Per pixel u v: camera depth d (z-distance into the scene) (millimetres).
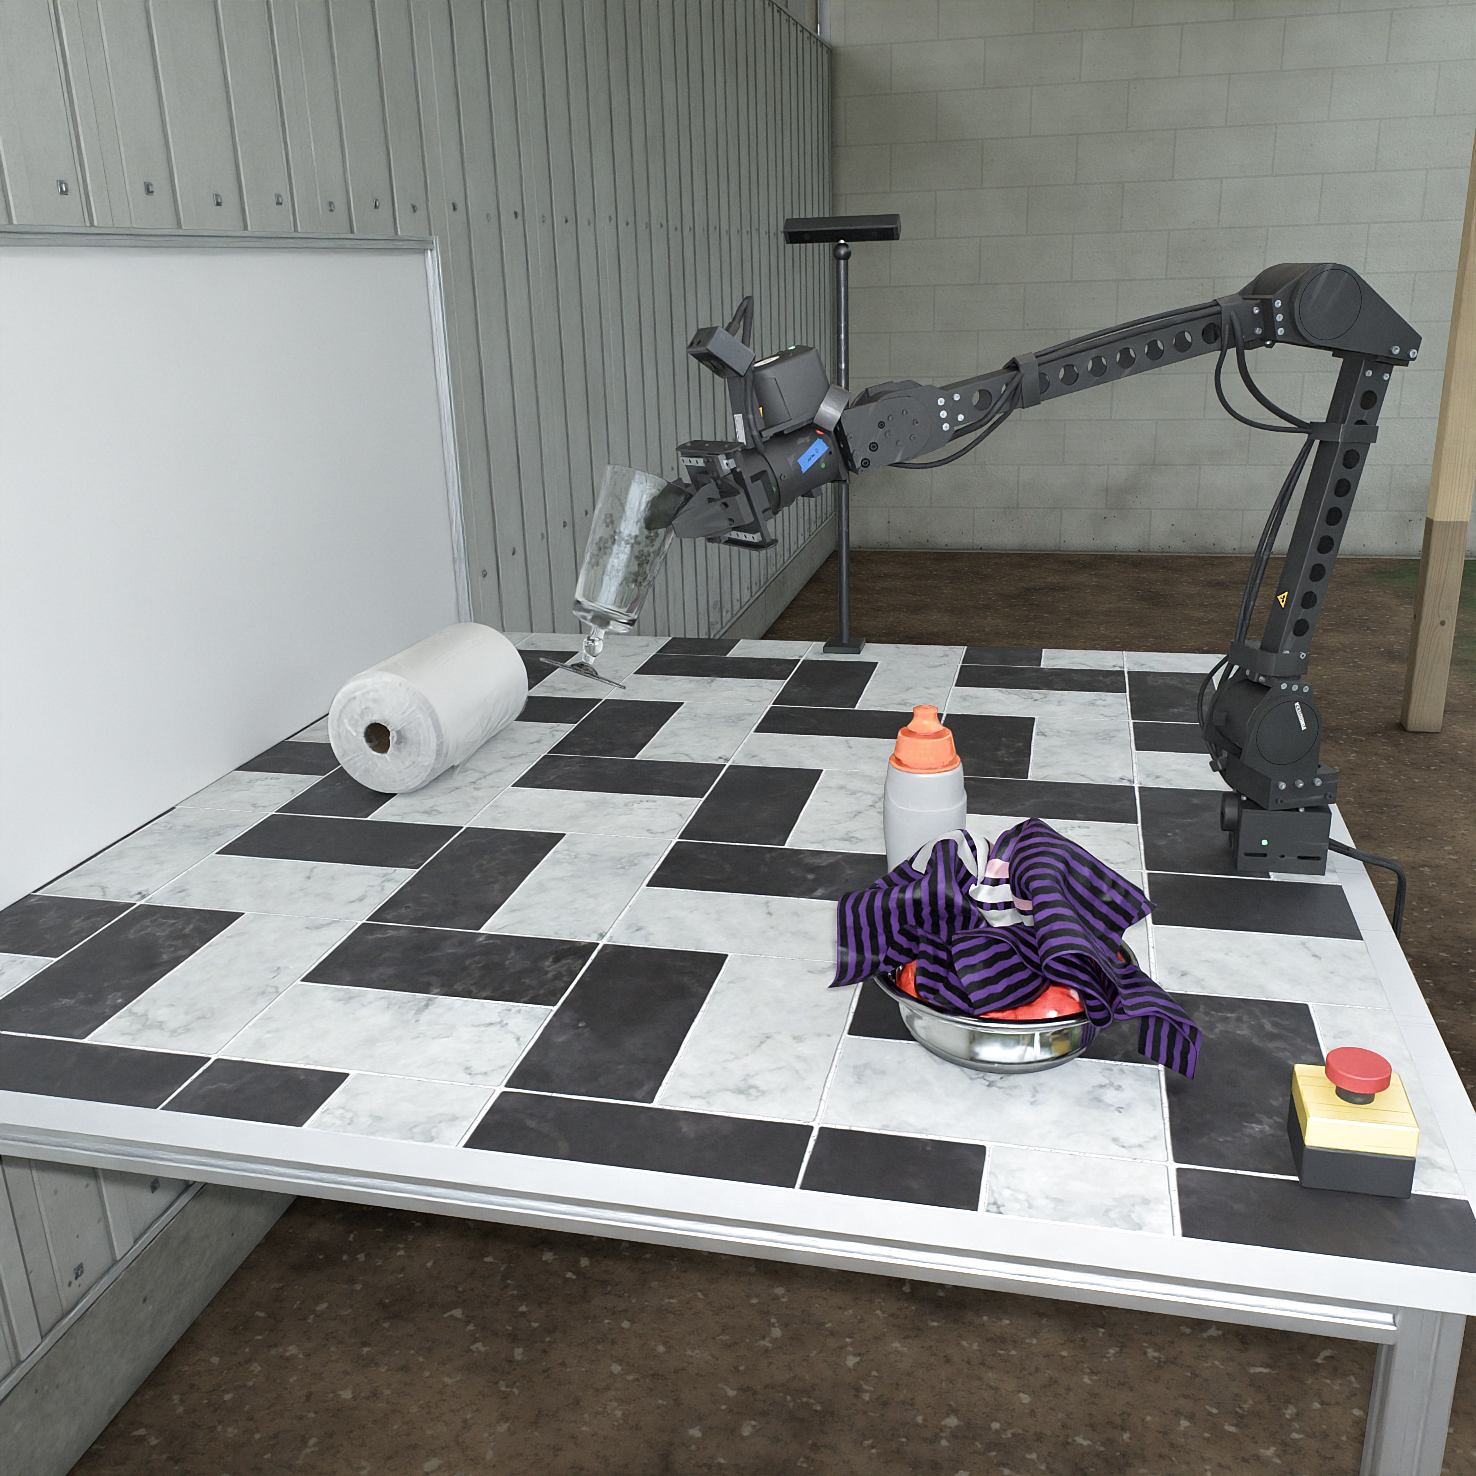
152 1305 1764
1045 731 1827
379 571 2129
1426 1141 968
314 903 1393
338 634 2019
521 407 2818
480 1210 1024
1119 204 5994
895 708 1941
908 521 6634
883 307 6352
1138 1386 1700
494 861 1479
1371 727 3994
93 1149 1103
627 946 1284
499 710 1778
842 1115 1019
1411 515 6119
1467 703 4175
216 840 1558
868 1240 951
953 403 1205
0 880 1396
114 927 1355
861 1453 1617
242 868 1482
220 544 1729
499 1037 1138
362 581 2080
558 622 3080
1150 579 5888
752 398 1157
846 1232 941
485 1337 1812
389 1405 1707
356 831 1571
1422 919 2850
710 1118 1021
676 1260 1941
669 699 2014
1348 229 5825
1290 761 1347
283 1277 1932
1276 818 1374
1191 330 1224
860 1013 1157
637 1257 1949
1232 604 5429
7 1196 1508
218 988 1231
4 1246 1507
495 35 2632
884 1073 1070
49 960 1293
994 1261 943
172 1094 1073
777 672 2130
